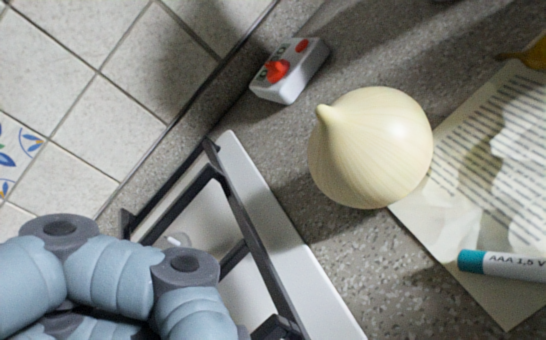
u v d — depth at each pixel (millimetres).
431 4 314
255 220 333
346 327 221
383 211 248
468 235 200
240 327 62
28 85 424
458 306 188
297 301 256
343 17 407
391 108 206
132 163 509
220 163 384
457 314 187
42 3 386
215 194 405
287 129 377
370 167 207
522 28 239
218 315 60
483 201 203
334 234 268
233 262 292
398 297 213
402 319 205
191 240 394
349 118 207
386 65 317
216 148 446
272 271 252
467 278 190
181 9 425
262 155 386
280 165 356
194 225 405
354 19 389
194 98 494
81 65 428
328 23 424
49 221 73
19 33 395
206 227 385
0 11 380
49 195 501
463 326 182
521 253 178
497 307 175
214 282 68
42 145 464
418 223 225
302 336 209
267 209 328
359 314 225
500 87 229
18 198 491
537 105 207
